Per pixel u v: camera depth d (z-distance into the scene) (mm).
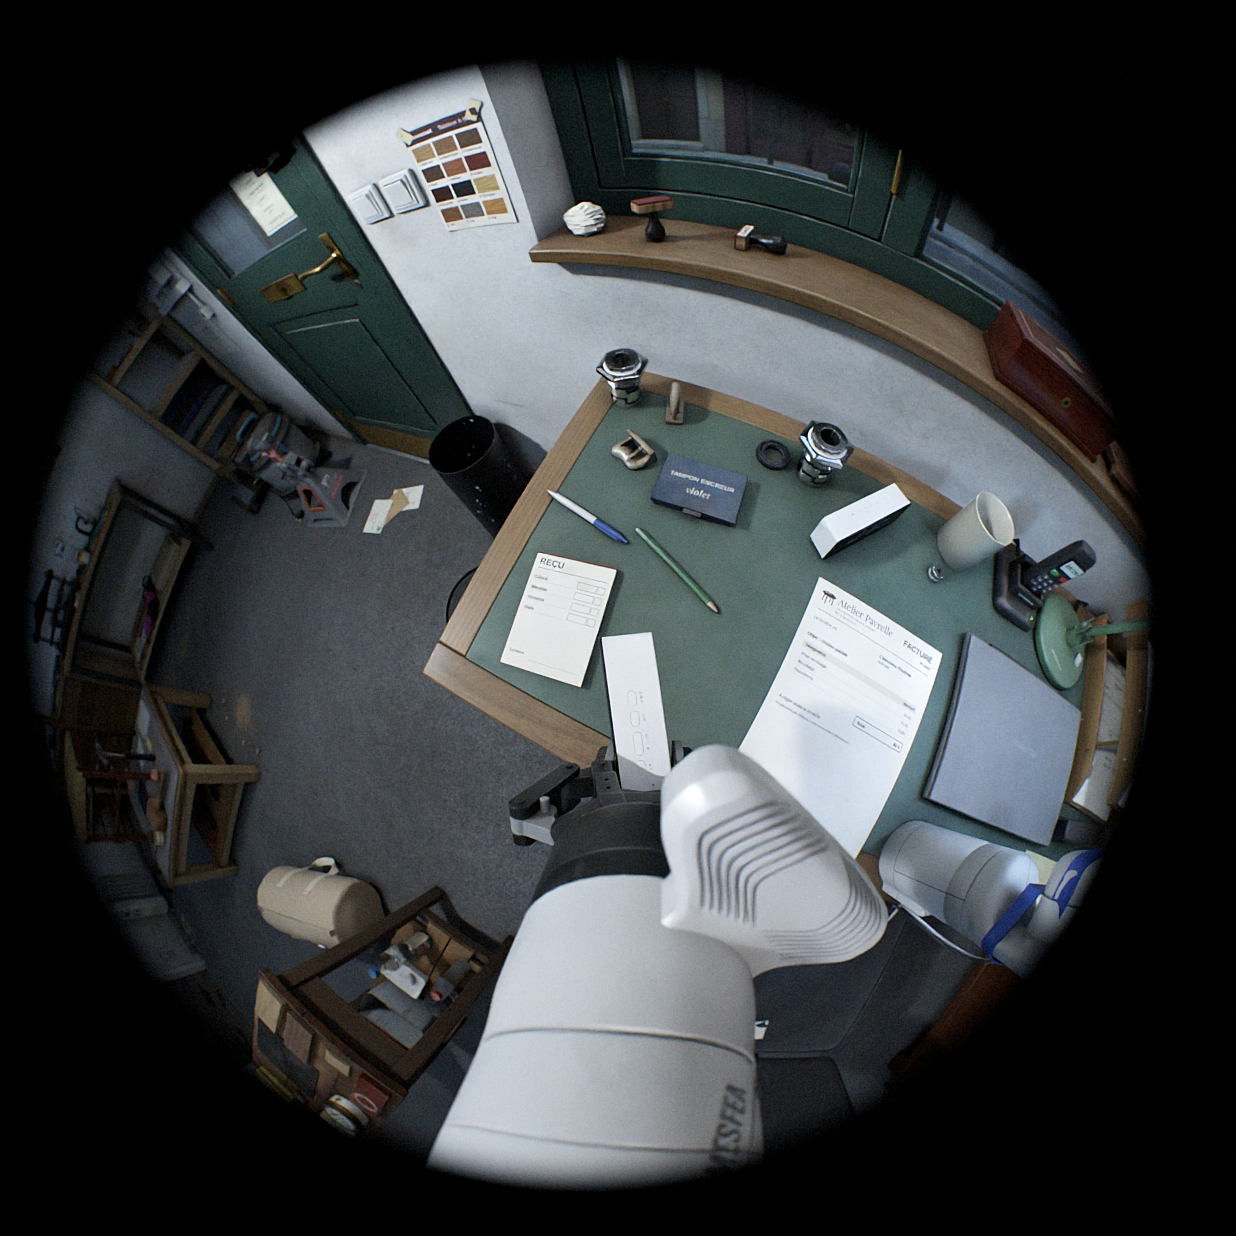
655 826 123
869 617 418
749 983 69
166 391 1065
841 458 399
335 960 579
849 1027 451
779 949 75
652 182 334
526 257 452
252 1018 1005
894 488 396
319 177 274
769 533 468
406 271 536
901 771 365
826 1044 445
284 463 1278
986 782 311
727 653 442
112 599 1439
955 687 366
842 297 299
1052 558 272
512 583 510
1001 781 304
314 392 1289
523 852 1125
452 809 1196
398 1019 800
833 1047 438
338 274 566
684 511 478
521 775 1190
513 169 289
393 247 472
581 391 752
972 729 335
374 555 1507
